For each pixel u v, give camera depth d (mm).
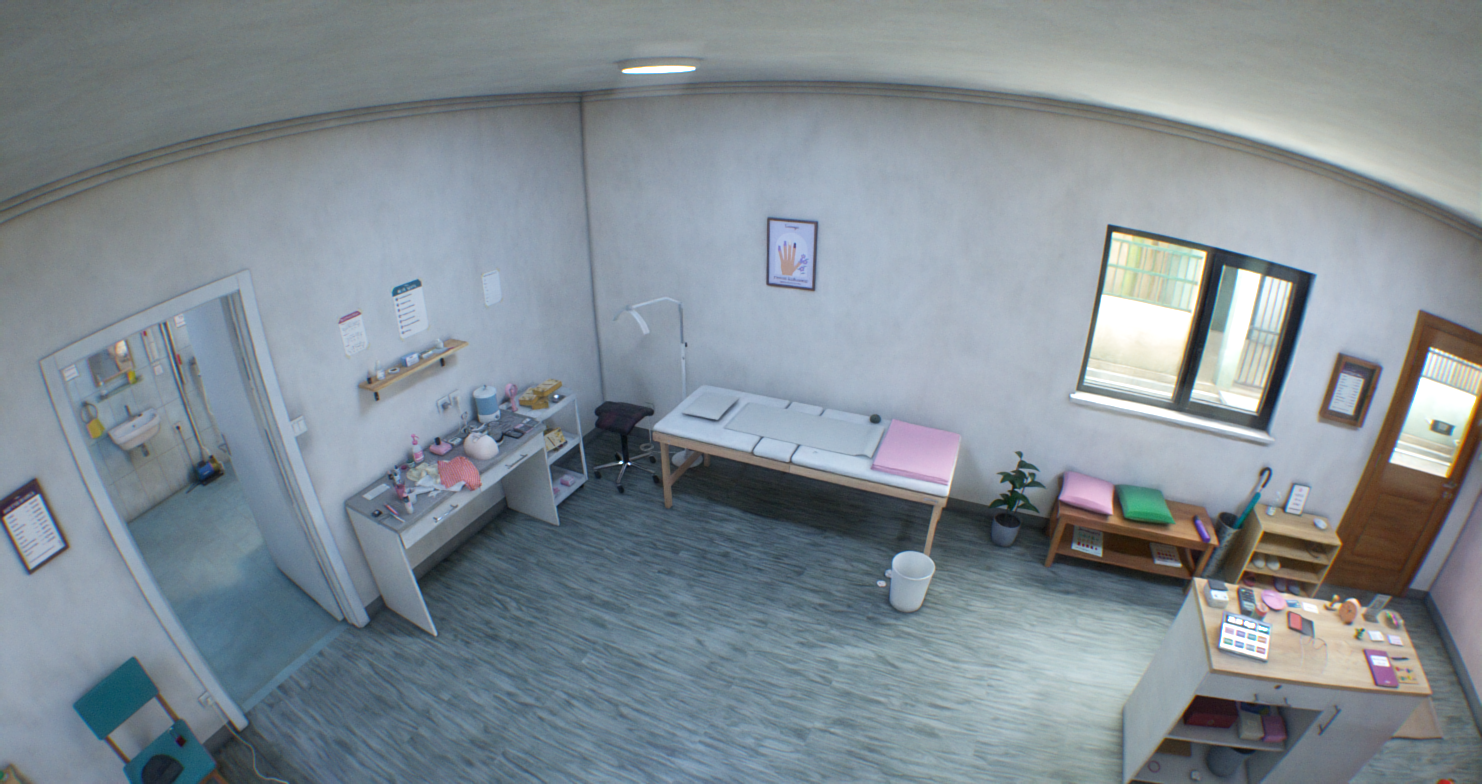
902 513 4142
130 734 1683
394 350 3087
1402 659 1415
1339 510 2793
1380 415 2452
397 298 3032
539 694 2800
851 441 3713
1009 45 1200
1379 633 1572
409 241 3020
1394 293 2169
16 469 1251
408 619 3187
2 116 364
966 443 3909
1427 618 2384
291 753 2257
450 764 2378
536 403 3960
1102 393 3432
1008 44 1187
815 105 3396
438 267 3254
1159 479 3387
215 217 1965
